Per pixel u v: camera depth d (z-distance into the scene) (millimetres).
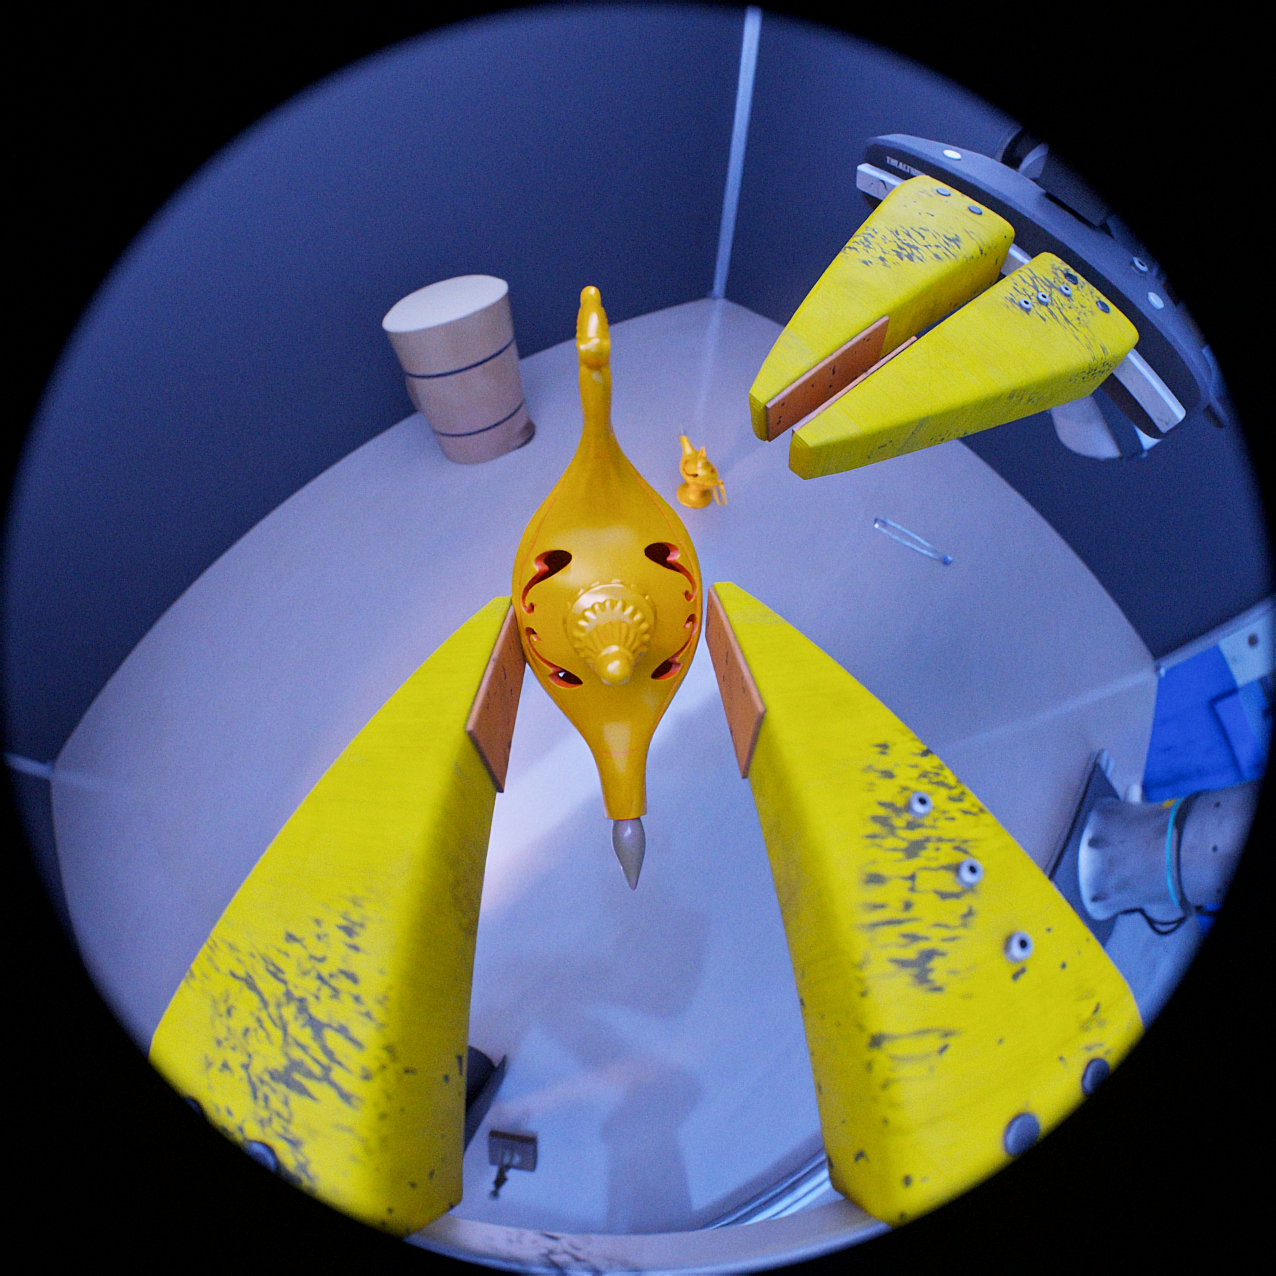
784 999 284
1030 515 540
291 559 474
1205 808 144
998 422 71
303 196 220
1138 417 58
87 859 252
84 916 207
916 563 479
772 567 468
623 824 93
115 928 222
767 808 60
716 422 576
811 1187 160
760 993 288
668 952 307
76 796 289
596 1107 236
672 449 547
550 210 440
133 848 283
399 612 439
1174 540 317
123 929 226
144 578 376
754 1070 252
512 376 456
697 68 281
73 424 171
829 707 59
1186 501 271
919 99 196
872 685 410
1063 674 414
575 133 337
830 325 71
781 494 517
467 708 63
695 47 240
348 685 402
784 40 210
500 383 444
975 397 60
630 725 94
